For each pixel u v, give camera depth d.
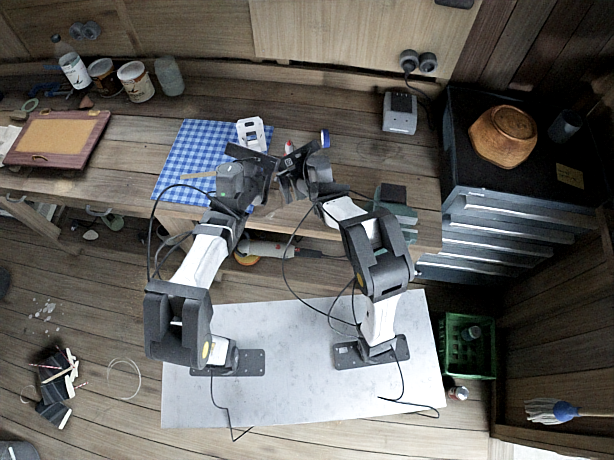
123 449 1.428
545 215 0.948
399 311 0.916
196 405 0.810
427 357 0.860
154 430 1.473
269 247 1.529
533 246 1.170
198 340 0.480
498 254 1.289
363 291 0.585
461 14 0.887
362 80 1.167
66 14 1.053
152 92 1.207
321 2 0.935
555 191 0.949
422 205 0.996
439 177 1.041
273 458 1.430
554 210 0.956
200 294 0.489
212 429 1.483
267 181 0.797
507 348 1.548
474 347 1.639
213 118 1.154
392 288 0.603
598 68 0.973
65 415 1.451
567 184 0.961
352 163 1.064
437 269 1.535
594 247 1.070
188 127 1.135
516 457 1.397
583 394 0.994
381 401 0.814
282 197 1.010
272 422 0.795
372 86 1.183
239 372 0.839
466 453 1.420
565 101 1.131
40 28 1.111
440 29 0.945
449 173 1.014
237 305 0.926
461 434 1.460
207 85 1.231
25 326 1.678
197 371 0.839
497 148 0.944
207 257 0.564
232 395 0.823
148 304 0.476
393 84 1.159
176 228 1.206
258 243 1.539
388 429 1.482
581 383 1.016
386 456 1.428
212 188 1.023
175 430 1.477
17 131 1.149
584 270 1.107
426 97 1.149
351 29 1.002
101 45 1.180
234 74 1.227
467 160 0.997
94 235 1.653
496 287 1.634
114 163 1.075
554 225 1.036
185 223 1.243
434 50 1.014
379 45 1.037
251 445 1.454
